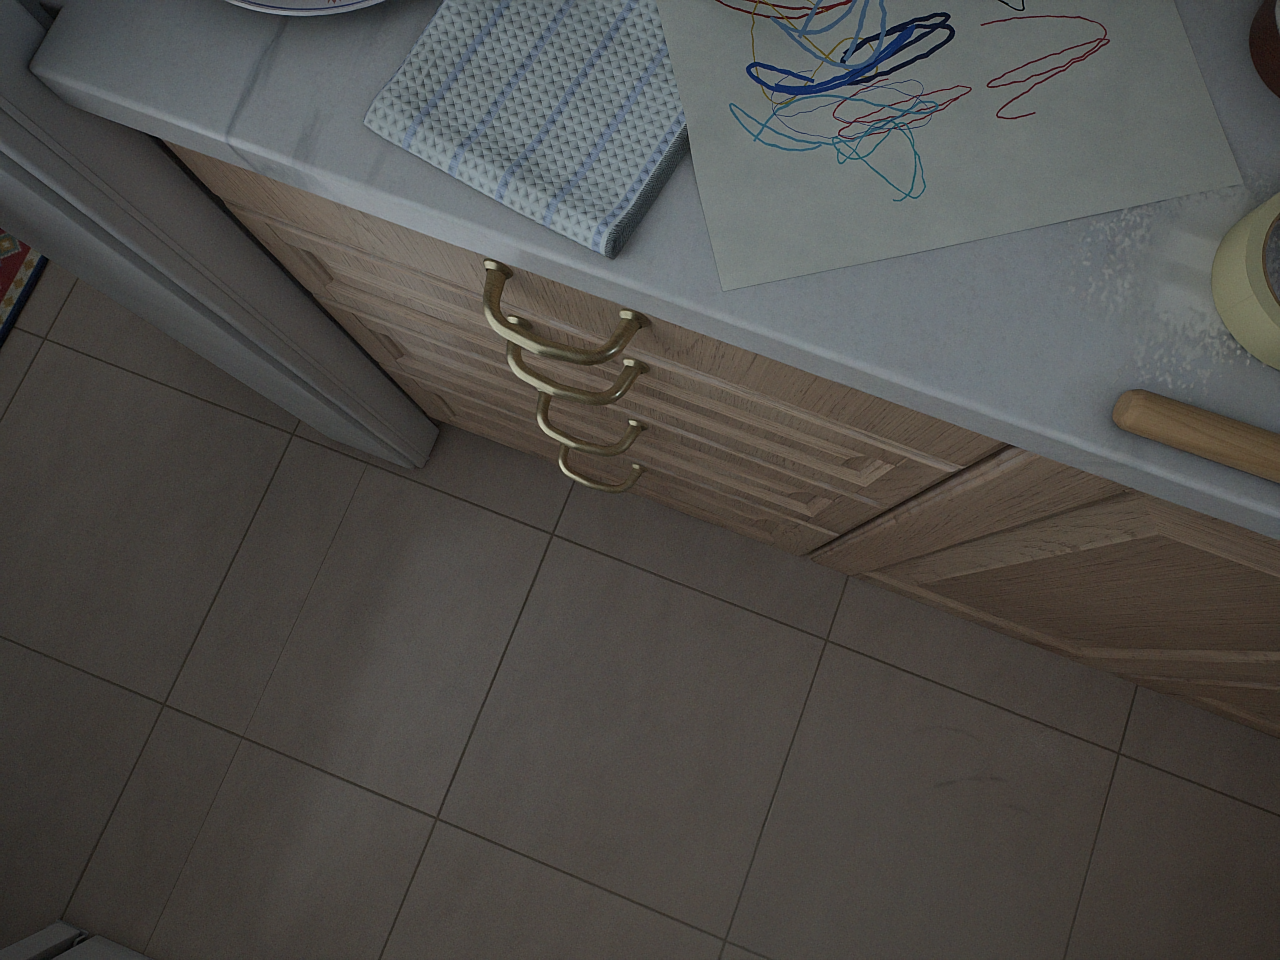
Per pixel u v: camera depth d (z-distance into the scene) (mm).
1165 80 446
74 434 1355
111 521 1327
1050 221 431
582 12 453
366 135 447
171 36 460
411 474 1334
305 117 450
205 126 450
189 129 453
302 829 1237
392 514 1323
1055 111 443
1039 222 432
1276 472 390
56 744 1265
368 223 554
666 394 673
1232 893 1202
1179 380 415
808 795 1235
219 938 1211
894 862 1216
